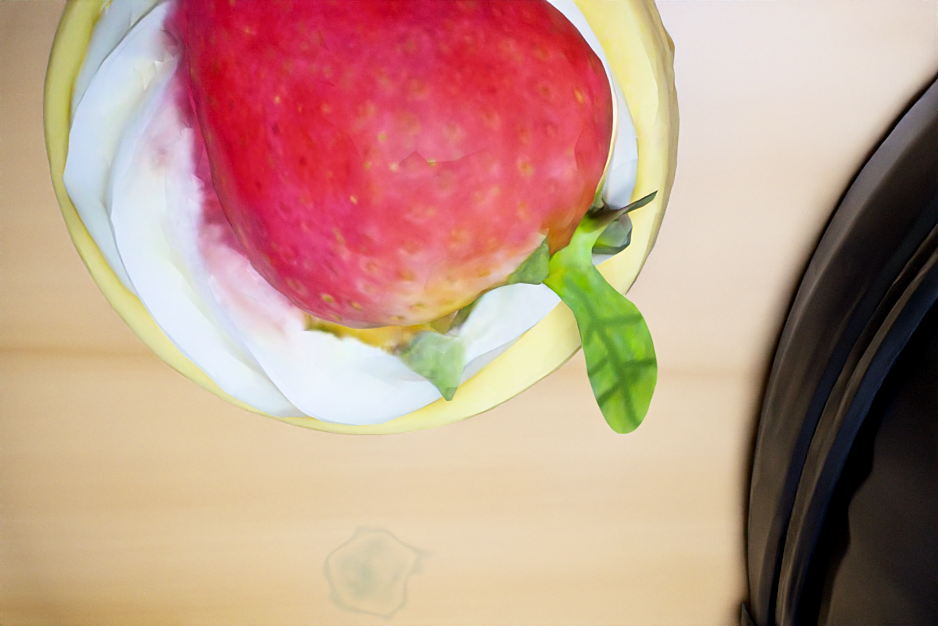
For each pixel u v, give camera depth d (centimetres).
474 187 14.7
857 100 21.6
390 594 23.0
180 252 16.5
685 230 21.9
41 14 20.5
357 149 14.5
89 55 16.8
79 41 17.0
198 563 22.6
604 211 16.7
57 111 17.1
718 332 22.3
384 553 22.8
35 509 22.2
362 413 17.4
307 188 14.8
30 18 20.5
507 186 14.8
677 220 21.8
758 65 21.4
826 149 21.7
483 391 18.4
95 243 17.5
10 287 21.4
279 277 15.6
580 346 18.7
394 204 14.6
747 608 23.5
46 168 21.0
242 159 15.2
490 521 22.8
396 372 17.1
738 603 23.5
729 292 22.2
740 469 22.9
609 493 22.8
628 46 17.5
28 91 20.7
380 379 17.3
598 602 23.3
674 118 19.0
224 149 15.4
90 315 21.5
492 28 14.9
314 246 15.1
